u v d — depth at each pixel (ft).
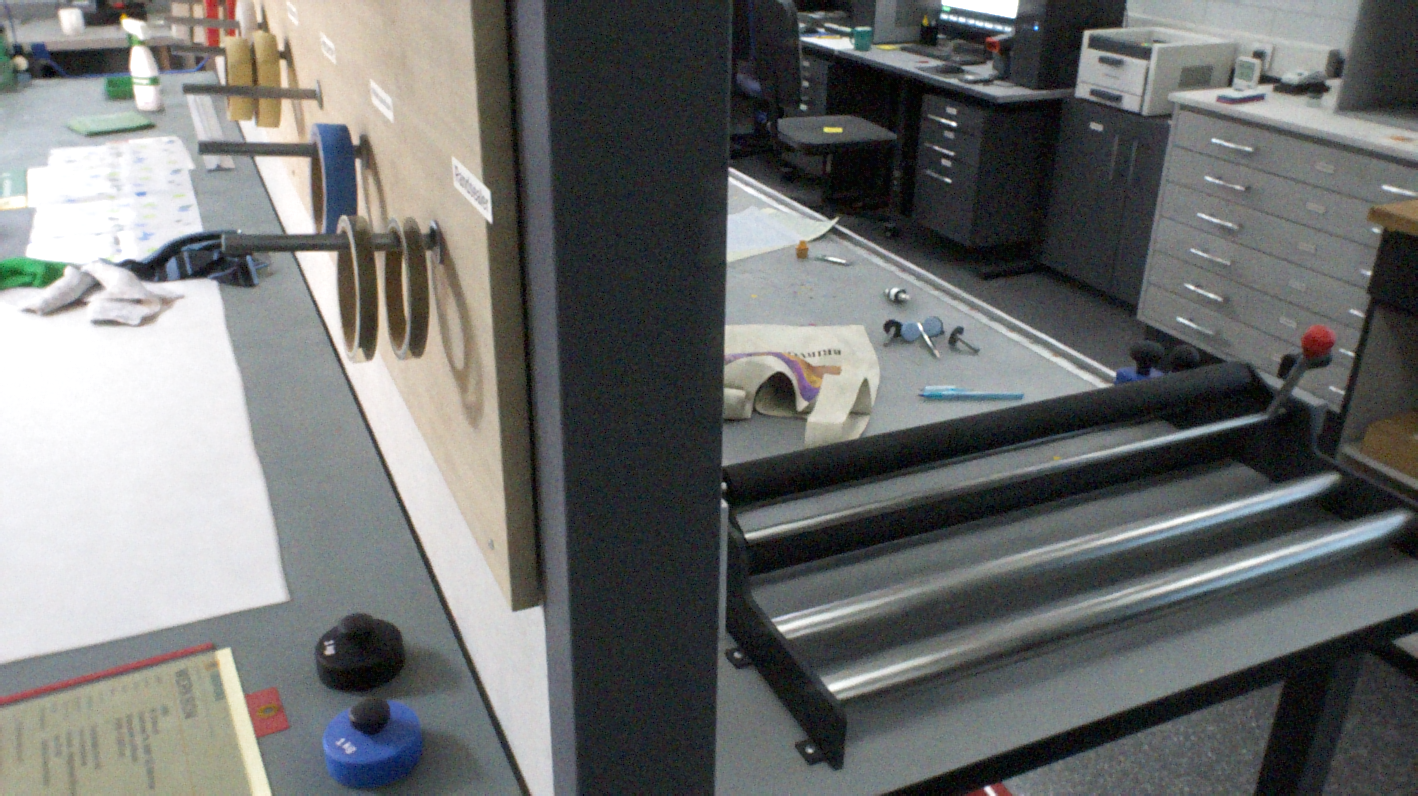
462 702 3.292
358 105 3.239
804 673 3.050
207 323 5.843
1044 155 15.296
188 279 6.425
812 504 4.197
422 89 2.412
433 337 2.766
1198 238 11.814
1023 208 15.573
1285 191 10.795
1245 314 11.436
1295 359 4.474
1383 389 8.021
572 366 2.068
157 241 7.021
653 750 2.514
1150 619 3.447
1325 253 10.520
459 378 2.557
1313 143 10.450
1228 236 11.469
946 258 16.261
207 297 6.172
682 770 2.575
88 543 3.997
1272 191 10.923
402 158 2.752
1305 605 3.680
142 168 8.566
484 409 2.371
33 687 3.318
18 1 17.081
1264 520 3.984
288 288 6.330
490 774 3.038
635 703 2.440
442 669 3.422
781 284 6.331
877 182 19.050
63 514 4.166
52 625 3.577
